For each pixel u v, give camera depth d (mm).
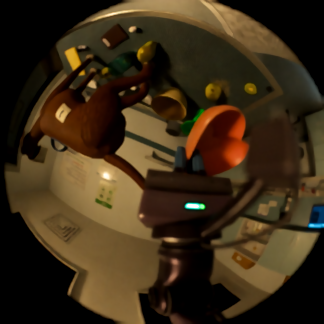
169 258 57
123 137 282
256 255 735
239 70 194
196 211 81
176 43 178
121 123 262
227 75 239
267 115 912
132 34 140
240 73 203
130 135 1845
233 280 645
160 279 50
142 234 1718
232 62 179
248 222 1162
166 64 279
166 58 251
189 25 96
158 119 2044
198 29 104
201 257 54
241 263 762
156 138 1994
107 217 1578
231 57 163
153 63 266
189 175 107
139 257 1103
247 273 633
